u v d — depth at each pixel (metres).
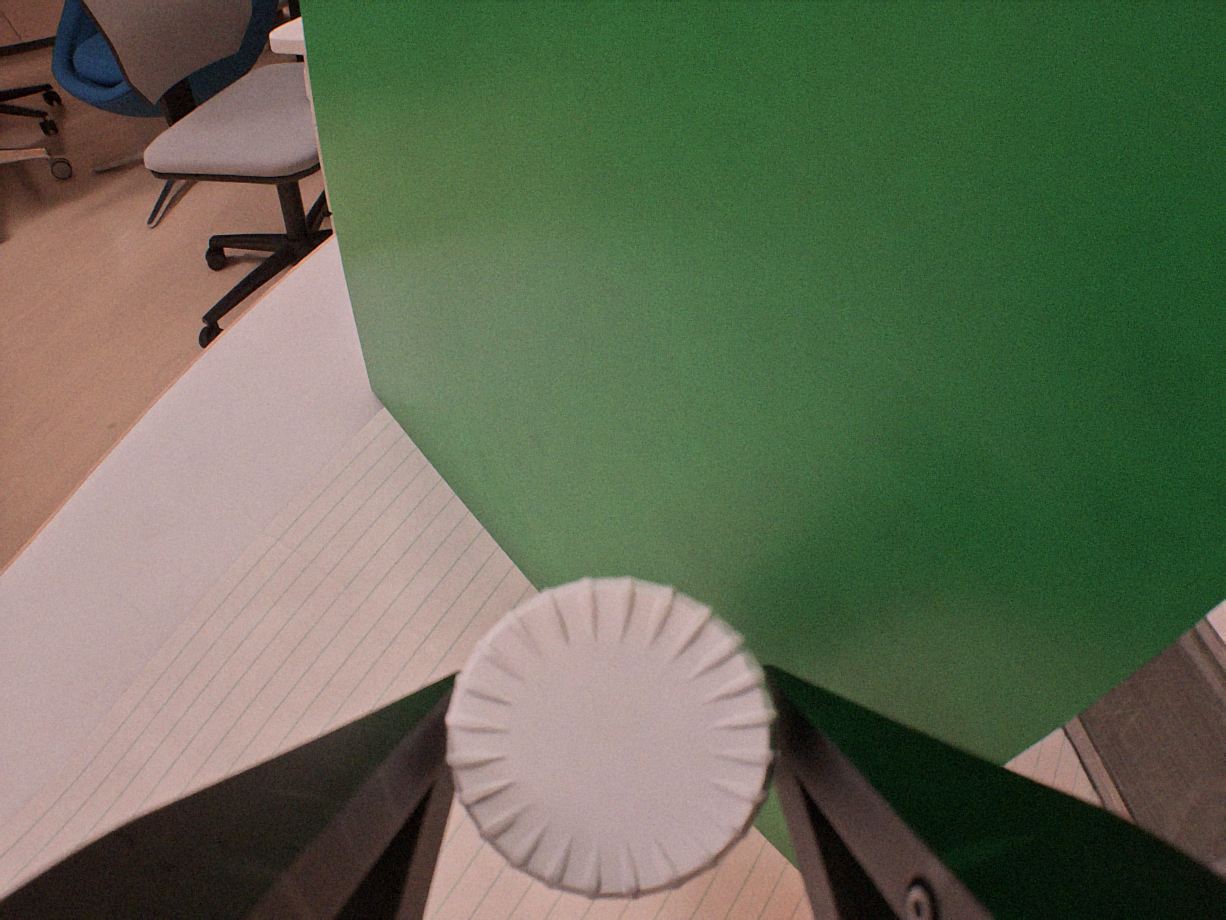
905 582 0.097
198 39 1.126
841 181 0.073
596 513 0.168
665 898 0.179
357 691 0.209
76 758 0.180
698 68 0.079
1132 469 0.061
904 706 0.110
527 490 0.196
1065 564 0.073
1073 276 0.057
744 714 0.083
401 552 0.240
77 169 1.926
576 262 0.122
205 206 1.750
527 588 0.236
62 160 1.848
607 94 0.094
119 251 1.621
